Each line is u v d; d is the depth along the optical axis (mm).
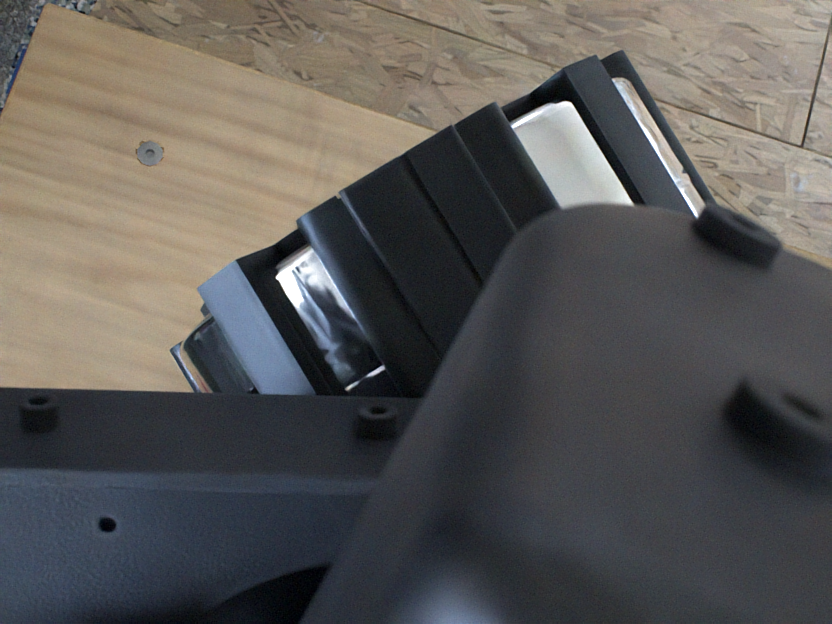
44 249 470
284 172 487
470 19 1453
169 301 472
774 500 56
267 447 160
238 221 481
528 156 197
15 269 468
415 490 55
